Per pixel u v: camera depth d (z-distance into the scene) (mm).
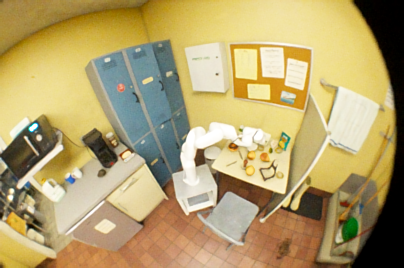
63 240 1071
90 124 1192
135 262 934
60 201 802
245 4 569
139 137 1286
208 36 967
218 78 1045
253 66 875
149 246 1109
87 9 671
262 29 634
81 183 973
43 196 1915
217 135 737
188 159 956
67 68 847
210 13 795
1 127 403
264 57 763
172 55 1322
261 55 770
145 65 1081
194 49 1007
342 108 389
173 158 1808
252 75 929
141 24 1249
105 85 894
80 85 1005
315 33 343
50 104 814
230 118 1382
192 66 1139
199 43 1071
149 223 1371
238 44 840
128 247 1105
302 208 889
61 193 831
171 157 1767
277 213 1021
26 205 1046
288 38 537
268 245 773
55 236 1096
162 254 1010
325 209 669
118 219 992
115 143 1320
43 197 1887
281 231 827
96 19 846
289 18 425
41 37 507
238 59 927
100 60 795
